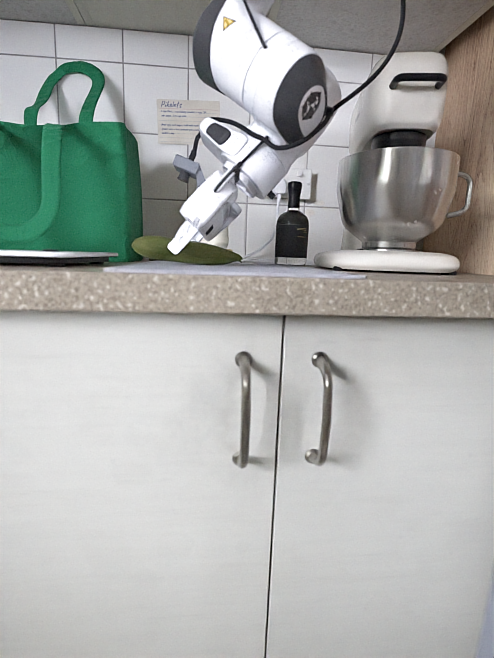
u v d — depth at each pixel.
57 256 0.425
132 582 0.493
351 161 0.624
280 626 0.534
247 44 0.423
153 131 0.906
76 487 0.458
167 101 0.894
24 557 0.469
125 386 0.440
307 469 0.488
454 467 0.512
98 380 0.435
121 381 0.438
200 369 0.445
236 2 0.431
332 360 0.461
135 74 0.877
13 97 0.859
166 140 0.909
